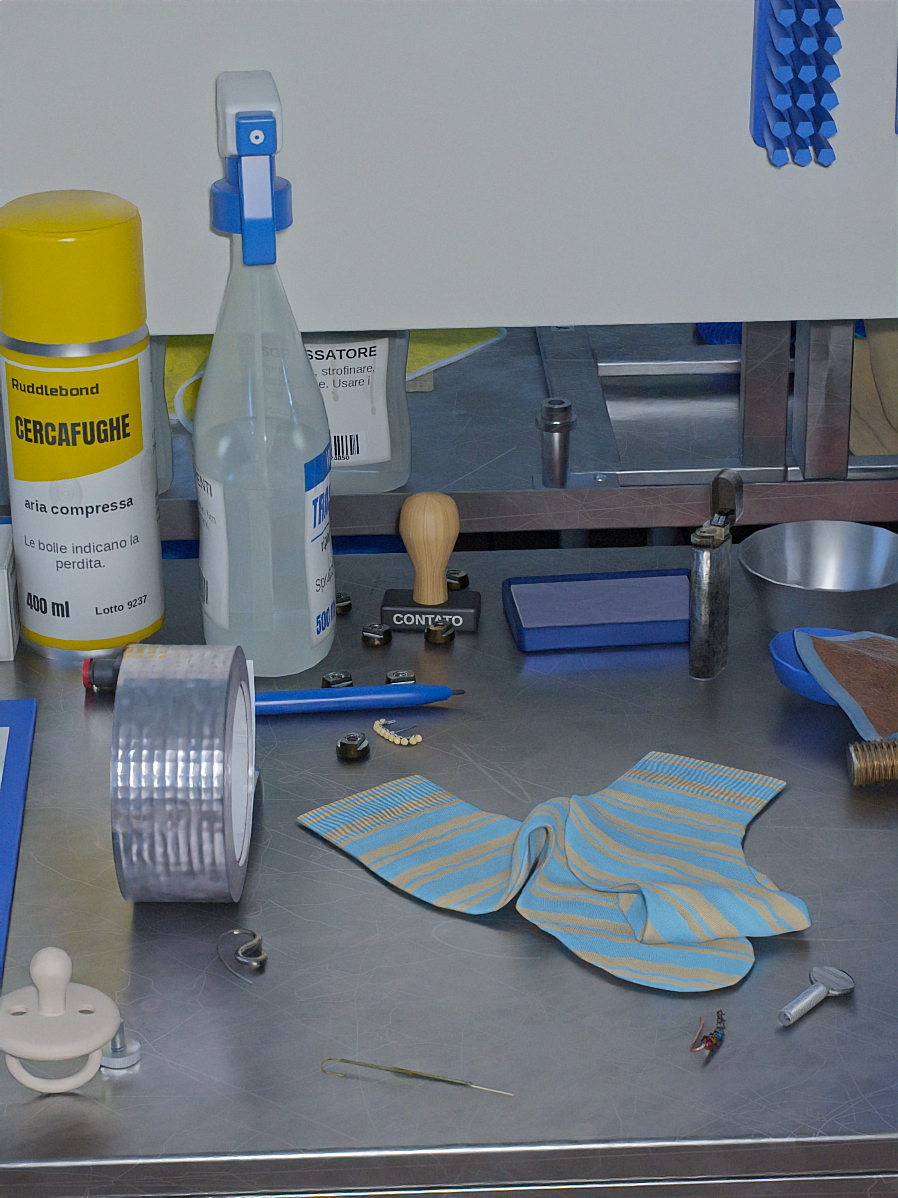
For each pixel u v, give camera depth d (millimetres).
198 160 1263
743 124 1267
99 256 1191
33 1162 910
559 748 1175
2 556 1252
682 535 3756
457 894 1058
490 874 1072
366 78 1252
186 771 1005
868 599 1252
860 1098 937
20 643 1277
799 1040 969
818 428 1500
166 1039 974
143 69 1246
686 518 1507
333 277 1287
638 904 1046
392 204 1275
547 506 1501
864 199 1283
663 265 1291
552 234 1283
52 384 1208
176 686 1018
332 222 1277
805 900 1057
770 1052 963
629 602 1287
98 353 1206
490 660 1255
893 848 1093
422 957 1023
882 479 1536
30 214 1198
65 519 1232
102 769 1162
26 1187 912
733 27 1249
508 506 1500
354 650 1266
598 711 1207
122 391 1218
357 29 1243
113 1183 913
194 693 1016
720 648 1235
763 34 1231
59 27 1237
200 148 1261
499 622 1293
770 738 1181
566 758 1167
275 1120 929
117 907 1058
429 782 1143
